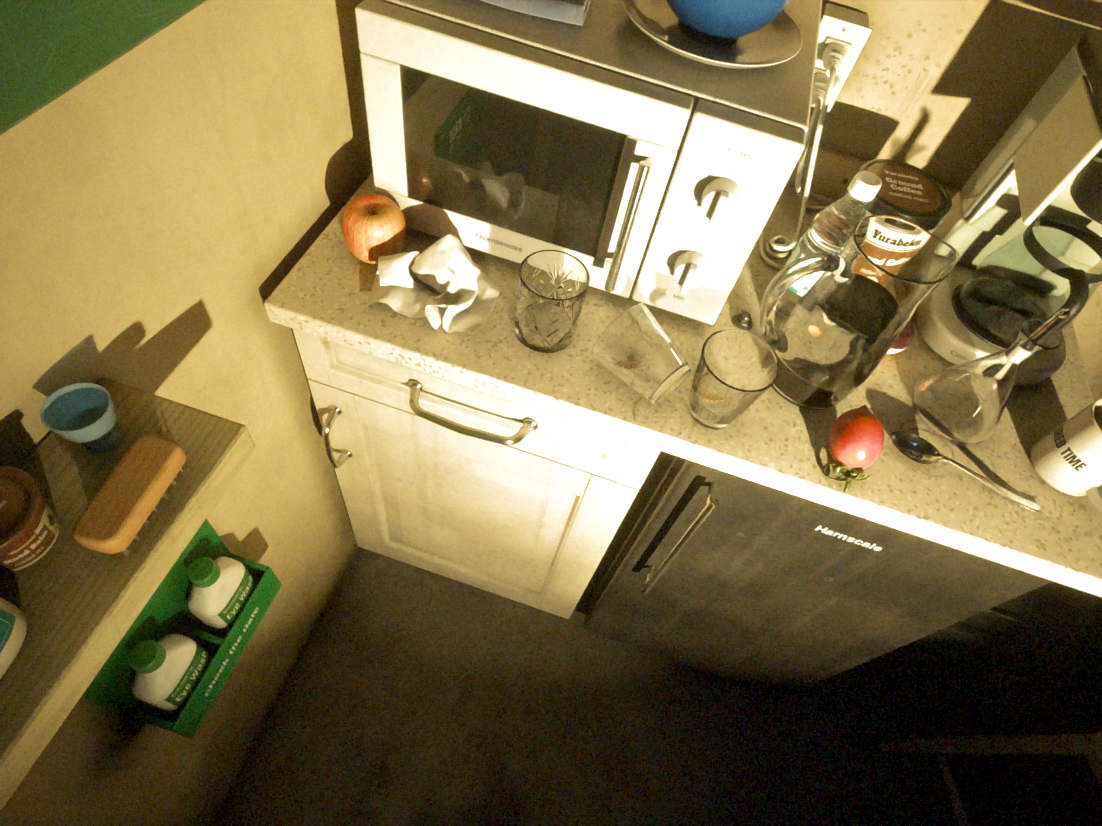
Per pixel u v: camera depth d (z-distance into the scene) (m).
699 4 0.609
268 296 0.781
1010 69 0.837
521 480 0.963
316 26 0.700
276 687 1.265
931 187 0.810
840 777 1.383
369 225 0.744
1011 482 0.753
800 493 0.725
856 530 0.813
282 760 1.247
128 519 0.461
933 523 0.703
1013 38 0.811
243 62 0.607
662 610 1.209
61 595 0.457
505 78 0.627
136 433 0.535
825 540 0.853
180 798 0.999
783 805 1.335
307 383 0.962
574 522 1.008
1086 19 0.776
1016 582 0.802
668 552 1.012
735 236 0.692
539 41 0.628
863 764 1.405
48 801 0.682
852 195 0.706
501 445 0.887
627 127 0.631
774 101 0.631
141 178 0.534
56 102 0.442
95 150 0.483
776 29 0.698
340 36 0.751
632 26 0.676
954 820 1.368
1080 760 1.317
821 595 0.979
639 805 1.295
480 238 0.798
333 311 0.743
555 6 0.644
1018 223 0.832
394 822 1.218
